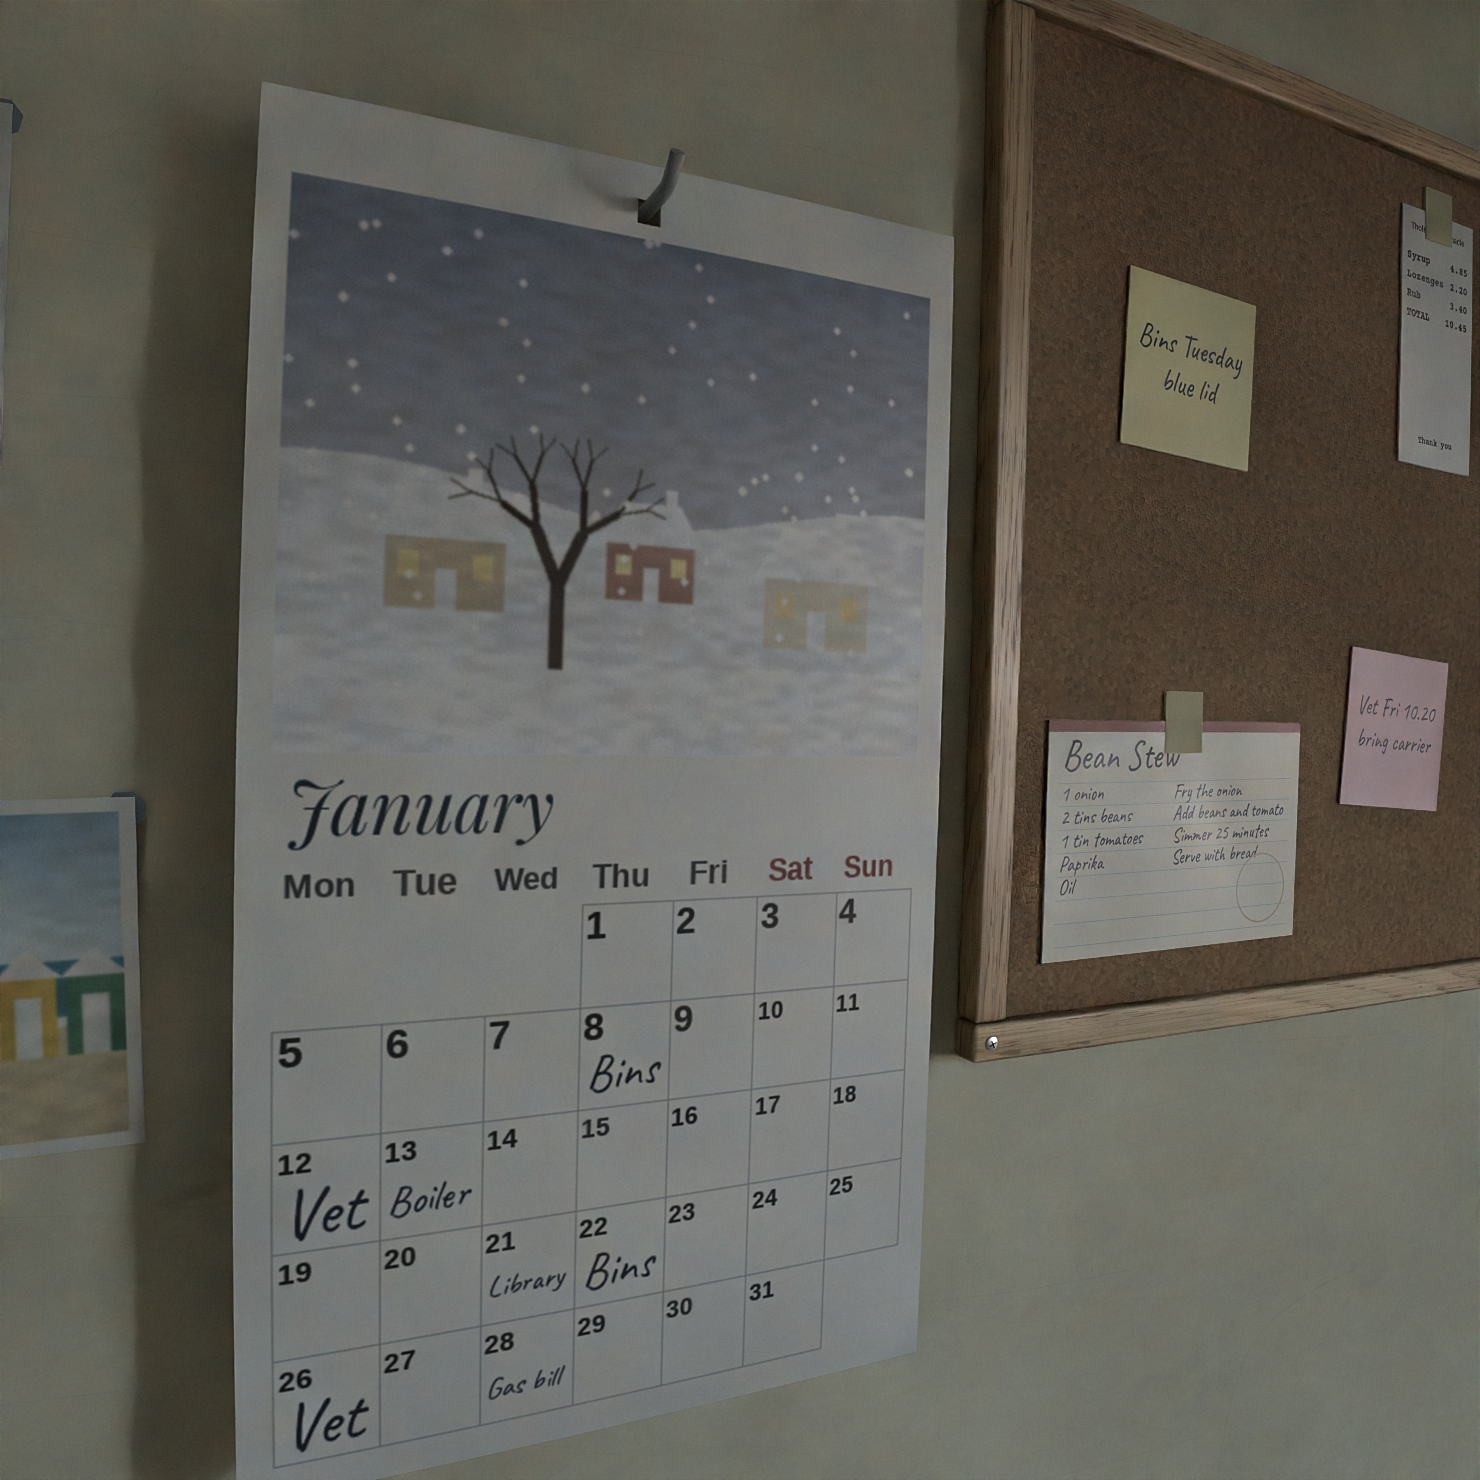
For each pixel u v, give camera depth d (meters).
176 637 0.340
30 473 0.322
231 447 0.345
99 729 0.332
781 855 0.398
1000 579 0.448
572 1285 0.370
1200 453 0.497
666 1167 0.383
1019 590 0.452
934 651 0.422
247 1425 0.329
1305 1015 0.532
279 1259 0.332
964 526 0.458
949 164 0.450
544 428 0.359
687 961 0.384
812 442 0.399
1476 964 0.587
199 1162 0.347
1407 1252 0.596
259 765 0.326
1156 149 0.484
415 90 0.364
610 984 0.373
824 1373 0.412
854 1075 0.413
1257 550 0.516
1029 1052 0.462
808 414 0.398
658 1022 0.380
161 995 0.341
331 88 0.353
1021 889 0.465
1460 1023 0.607
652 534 0.375
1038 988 0.470
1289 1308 0.557
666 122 0.400
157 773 0.339
